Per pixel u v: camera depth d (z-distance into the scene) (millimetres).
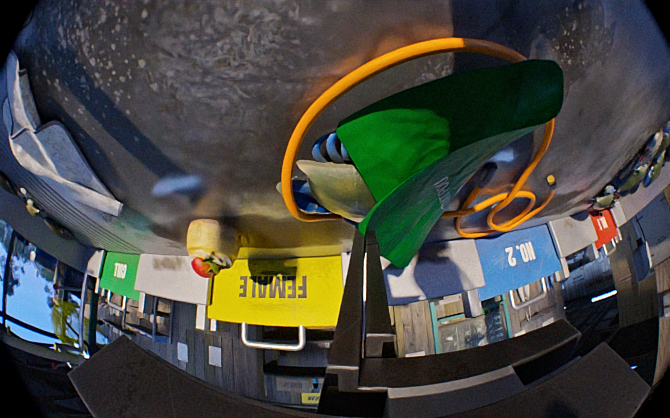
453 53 86
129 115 91
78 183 121
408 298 311
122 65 60
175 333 2192
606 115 85
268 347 296
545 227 360
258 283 354
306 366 2063
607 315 1731
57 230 205
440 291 311
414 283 323
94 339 445
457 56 87
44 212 160
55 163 74
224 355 2098
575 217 341
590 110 90
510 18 58
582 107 91
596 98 76
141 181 154
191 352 2069
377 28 78
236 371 1993
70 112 59
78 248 336
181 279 339
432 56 89
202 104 104
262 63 90
